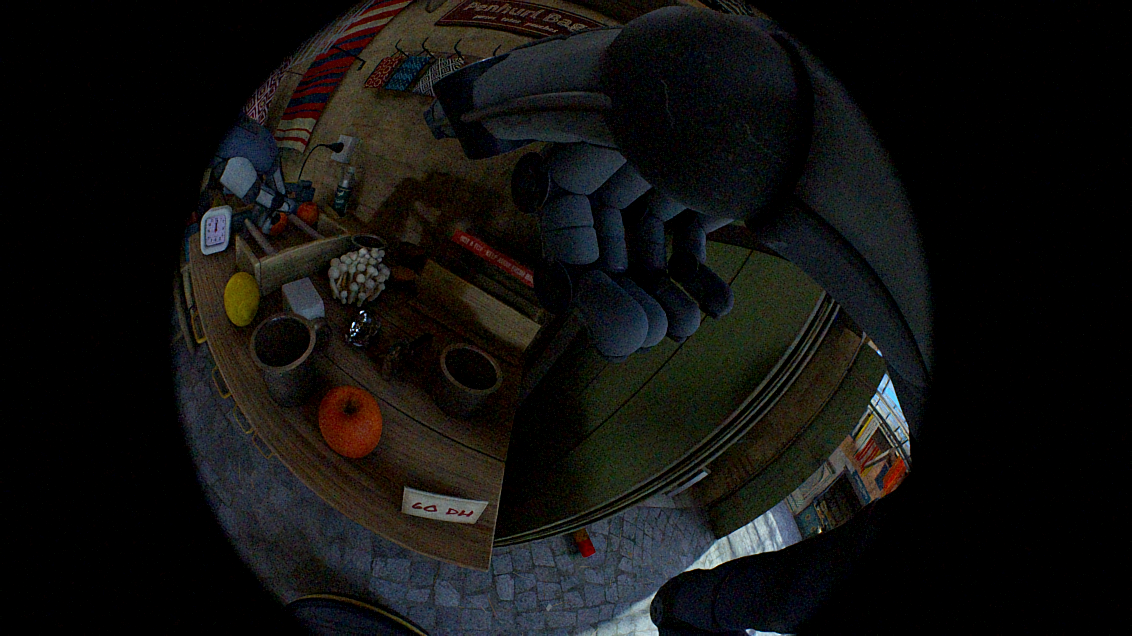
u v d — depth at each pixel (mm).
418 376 253
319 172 326
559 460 316
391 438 171
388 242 454
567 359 530
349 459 124
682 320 59
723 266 208
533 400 591
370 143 326
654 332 54
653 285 64
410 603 244
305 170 301
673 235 74
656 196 56
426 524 127
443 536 127
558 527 246
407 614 194
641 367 272
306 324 126
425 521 129
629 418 240
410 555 419
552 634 317
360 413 126
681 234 68
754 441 1440
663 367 235
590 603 505
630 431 227
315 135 236
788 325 109
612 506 203
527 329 385
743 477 1334
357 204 412
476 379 294
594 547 816
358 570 234
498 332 388
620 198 52
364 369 203
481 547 136
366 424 126
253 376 76
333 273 194
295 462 78
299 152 238
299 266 180
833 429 667
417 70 196
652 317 54
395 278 348
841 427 589
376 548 356
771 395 132
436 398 238
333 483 96
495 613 354
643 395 241
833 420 701
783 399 1338
